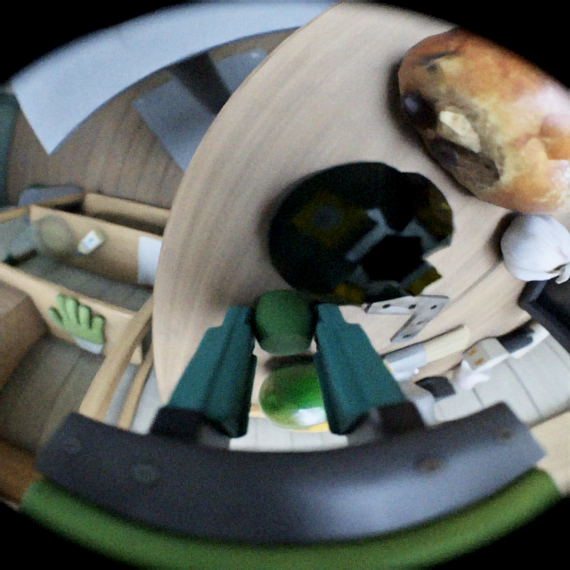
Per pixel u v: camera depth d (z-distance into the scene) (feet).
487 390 0.770
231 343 0.218
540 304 0.328
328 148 0.173
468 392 0.883
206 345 0.212
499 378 0.743
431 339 0.511
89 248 1.482
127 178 2.096
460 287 0.349
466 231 0.250
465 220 0.235
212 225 0.246
